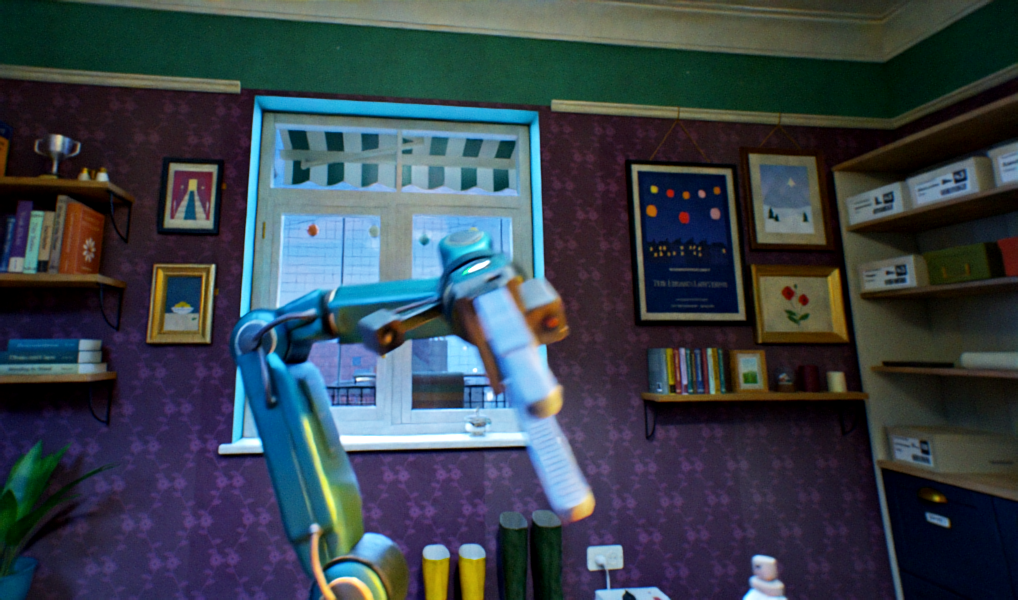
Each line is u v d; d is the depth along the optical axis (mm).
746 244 2409
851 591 2202
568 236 2303
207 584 1901
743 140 2498
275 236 2290
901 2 2452
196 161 2122
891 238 2446
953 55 2370
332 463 476
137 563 1884
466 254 398
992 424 2171
